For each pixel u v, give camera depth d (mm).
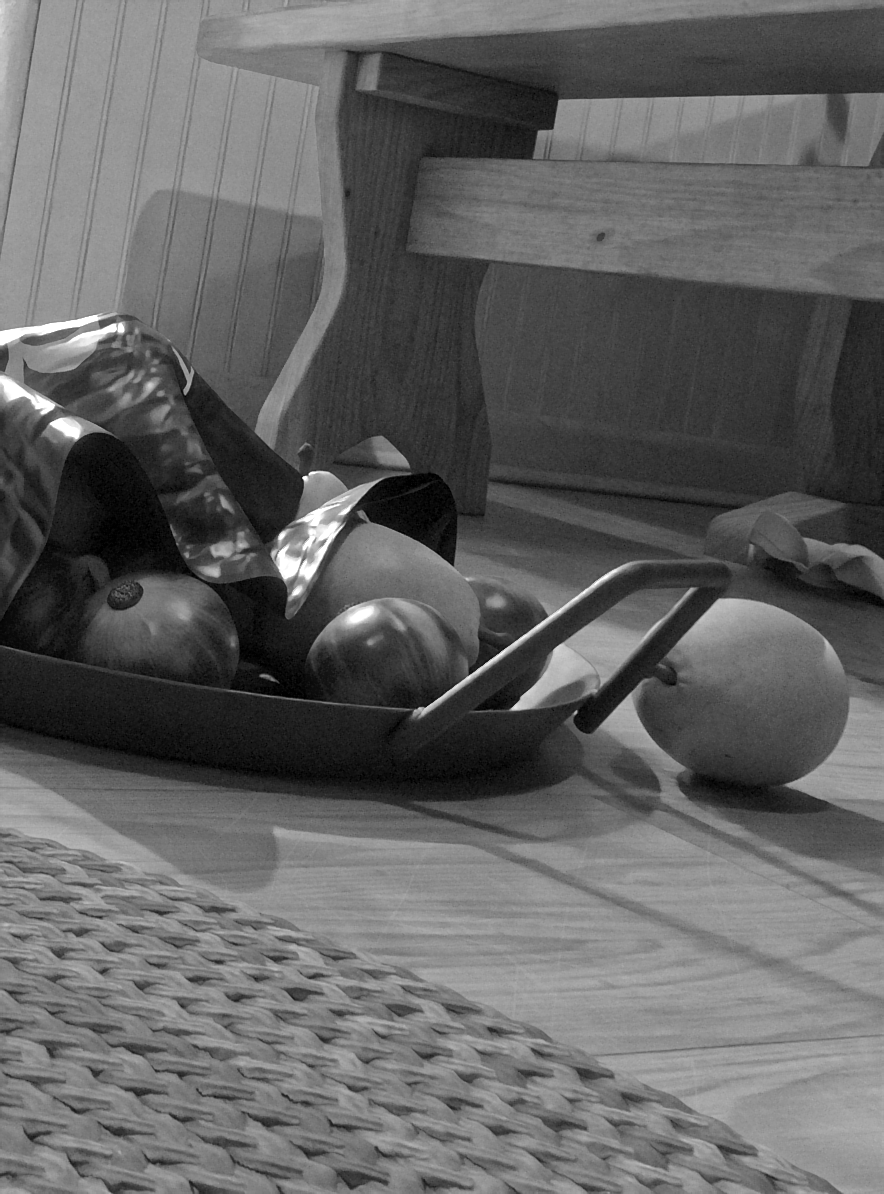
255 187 1977
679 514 2089
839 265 1210
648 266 1365
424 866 570
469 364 1681
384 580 737
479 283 1677
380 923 509
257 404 1996
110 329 786
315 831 589
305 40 1612
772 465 2352
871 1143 412
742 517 1667
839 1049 468
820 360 1677
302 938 464
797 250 1243
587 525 1780
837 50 1231
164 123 1920
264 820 593
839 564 1481
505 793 678
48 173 1866
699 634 723
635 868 605
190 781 626
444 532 820
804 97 2324
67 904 463
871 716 964
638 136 2209
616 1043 448
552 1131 373
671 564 633
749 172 1289
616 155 2196
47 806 570
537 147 2142
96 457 692
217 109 1946
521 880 571
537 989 477
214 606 661
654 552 1626
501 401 2155
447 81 1596
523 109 1636
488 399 2146
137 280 1924
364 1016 419
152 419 745
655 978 500
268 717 632
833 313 1676
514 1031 424
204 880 523
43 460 664
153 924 457
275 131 1981
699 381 2291
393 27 1496
